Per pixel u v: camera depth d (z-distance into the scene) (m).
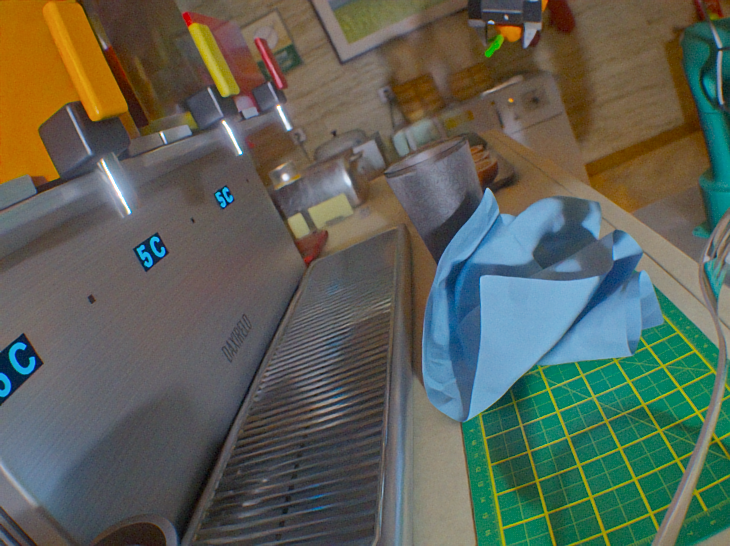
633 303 0.332
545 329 0.307
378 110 3.231
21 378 0.248
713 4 2.640
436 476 0.299
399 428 0.326
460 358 0.404
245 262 0.613
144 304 0.396
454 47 3.035
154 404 0.359
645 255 0.409
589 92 3.062
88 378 0.304
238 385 0.487
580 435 0.269
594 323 0.297
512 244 0.393
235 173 0.685
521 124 2.559
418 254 0.684
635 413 0.260
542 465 0.263
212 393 0.440
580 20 2.882
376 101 3.209
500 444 0.296
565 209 0.410
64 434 0.264
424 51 3.060
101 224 0.377
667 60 2.907
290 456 0.351
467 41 3.013
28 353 0.261
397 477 0.283
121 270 0.383
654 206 0.740
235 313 0.541
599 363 0.316
